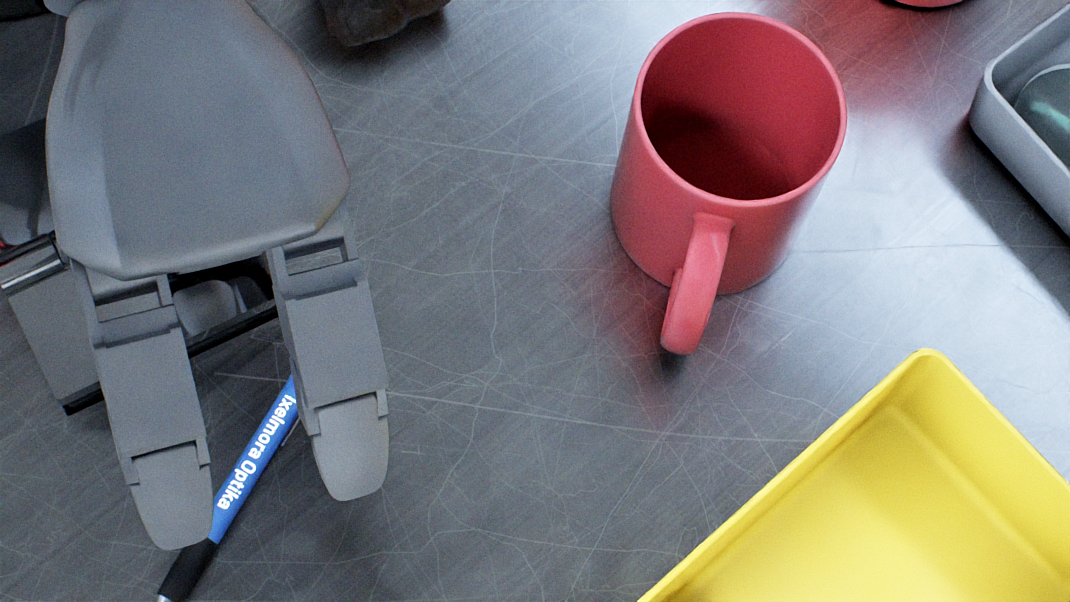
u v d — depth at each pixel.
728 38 0.749
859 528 0.767
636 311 0.787
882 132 0.837
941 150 0.839
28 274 0.710
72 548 0.711
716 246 0.711
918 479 0.779
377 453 0.610
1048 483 0.726
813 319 0.799
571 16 0.830
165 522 0.587
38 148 0.734
